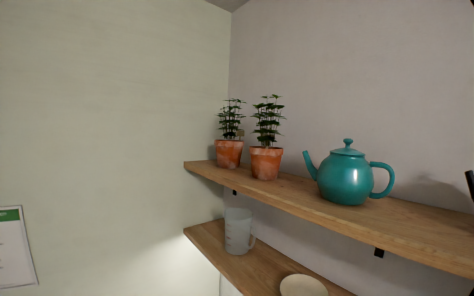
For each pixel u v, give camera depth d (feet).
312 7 1.933
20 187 1.643
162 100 2.563
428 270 1.156
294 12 2.124
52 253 1.851
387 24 1.380
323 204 1.270
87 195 2.088
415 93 1.272
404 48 1.302
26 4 1.466
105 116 2.149
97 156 2.133
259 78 2.626
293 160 2.218
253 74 2.719
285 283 1.740
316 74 1.956
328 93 1.861
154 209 2.626
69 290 1.957
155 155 2.576
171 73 2.599
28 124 1.660
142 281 2.568
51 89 1.766
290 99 2.233
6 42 1.419
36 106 1.692
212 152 3.145
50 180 1.833
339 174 1.226
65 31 1.765
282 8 2.259
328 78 1.853
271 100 2.466
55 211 1.875
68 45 1.809
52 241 1.854
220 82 3.111
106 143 2.184
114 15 2.055
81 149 2.018
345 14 1.659
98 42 1.998
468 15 0.913
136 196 2.459
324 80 1.888
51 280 1.830
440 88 1.132
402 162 1.364
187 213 2.958
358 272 1.601
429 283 1.135
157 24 2.393
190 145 2.890
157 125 2.556
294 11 2.123
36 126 1.711
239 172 2.207
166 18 2.455
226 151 2.355
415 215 1.038
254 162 1.928
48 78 1.733
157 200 2.644
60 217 1.909
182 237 2.936
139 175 2.464
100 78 2.067
